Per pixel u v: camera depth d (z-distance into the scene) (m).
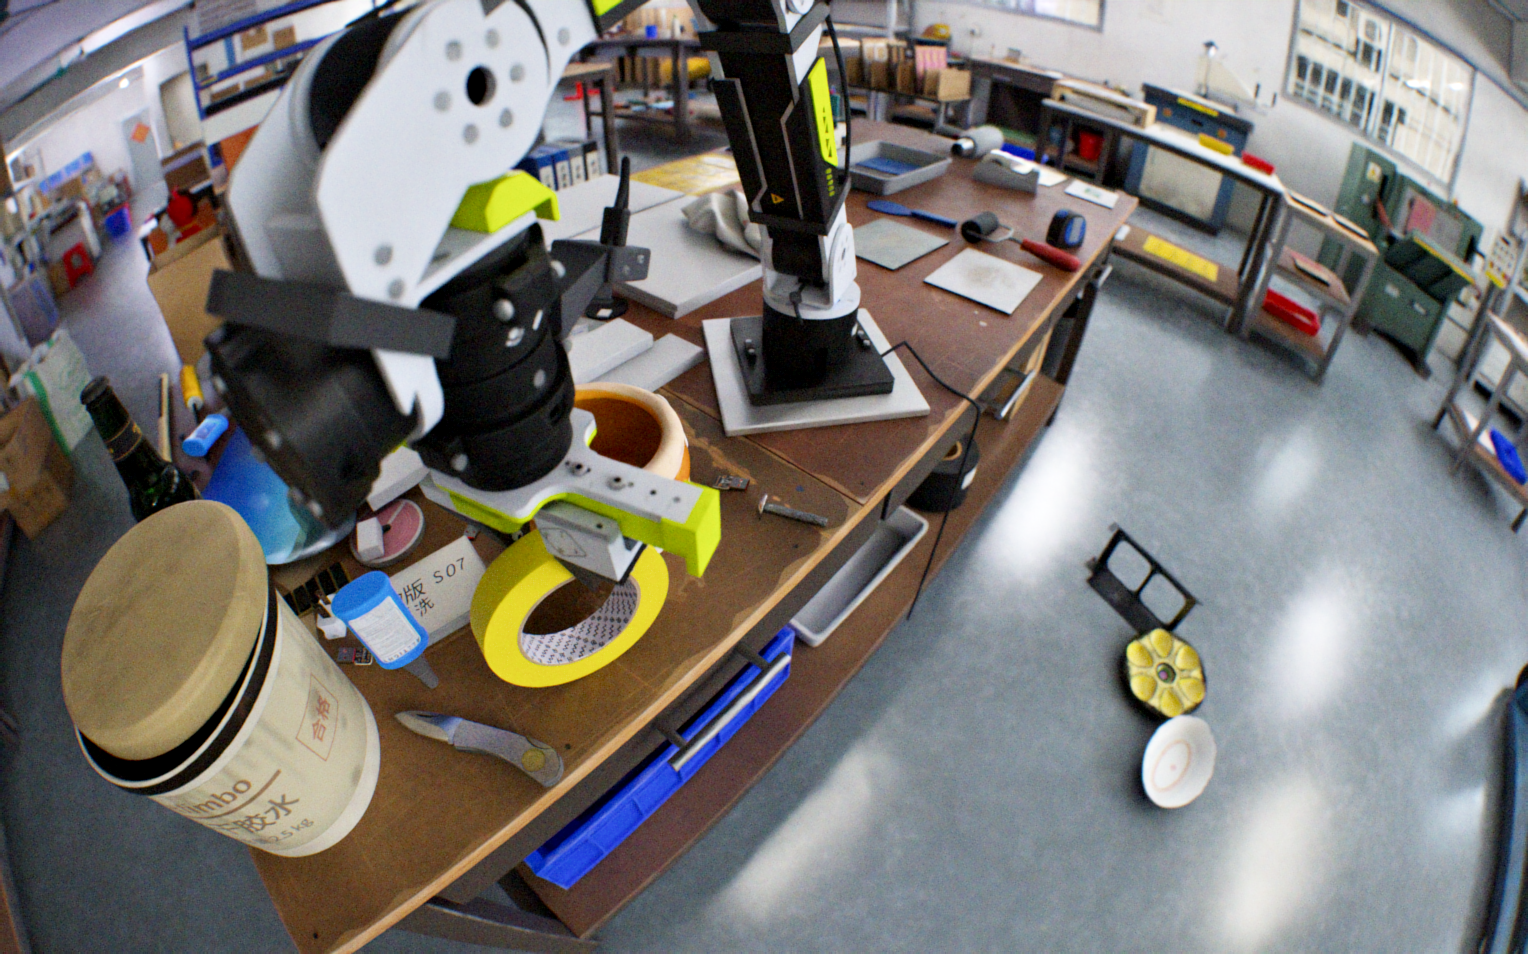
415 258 0.135
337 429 0.132
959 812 0.911
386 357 0.136
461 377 0.187
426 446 0.199
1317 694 0.937
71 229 3.703
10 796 0.501
